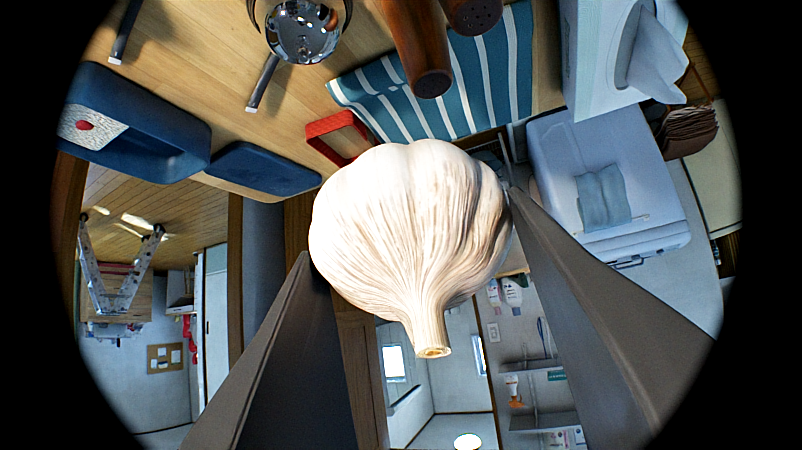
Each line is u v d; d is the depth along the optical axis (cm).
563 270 5.2
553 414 167.7
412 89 20.9
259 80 29.2
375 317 302.7
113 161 31.5
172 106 30.3
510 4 25.0
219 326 307.2
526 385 181.7
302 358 7.1
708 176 160.6
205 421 5.2
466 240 6.9
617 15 21.0
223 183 50.3
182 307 398.2
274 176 48.0
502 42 27.8
